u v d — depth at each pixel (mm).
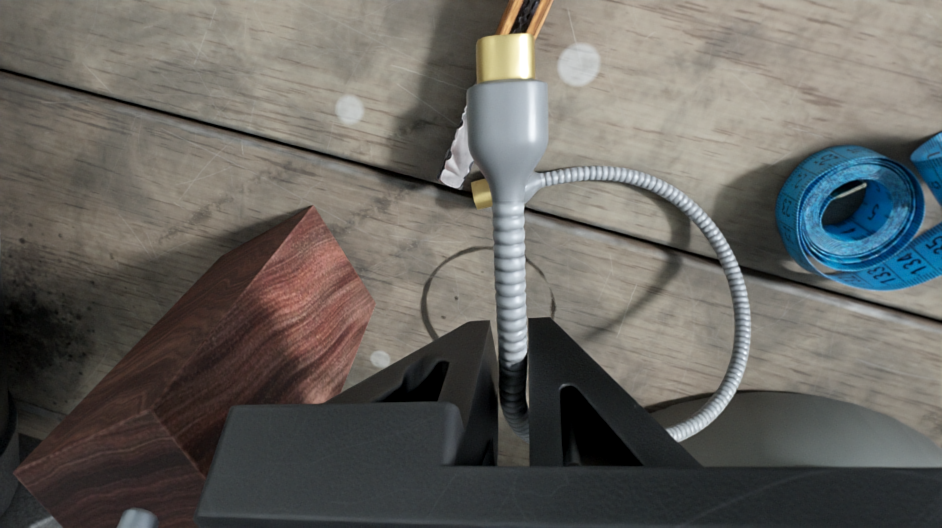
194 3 247
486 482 75
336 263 268
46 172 291
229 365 181
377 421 84
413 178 268
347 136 258
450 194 262
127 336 322
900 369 257
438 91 244
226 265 261
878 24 209
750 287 254
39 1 257
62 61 267
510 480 74
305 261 245
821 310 253
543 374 114
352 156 261
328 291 252
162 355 188
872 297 247
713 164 237
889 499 63
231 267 251
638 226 252
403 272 279
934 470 64
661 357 274
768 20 214
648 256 256
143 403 156
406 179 265
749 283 253
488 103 99
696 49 222
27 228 305
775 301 255
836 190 219
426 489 76
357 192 268
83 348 331
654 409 285
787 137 228
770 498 66
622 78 230
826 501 64
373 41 241
